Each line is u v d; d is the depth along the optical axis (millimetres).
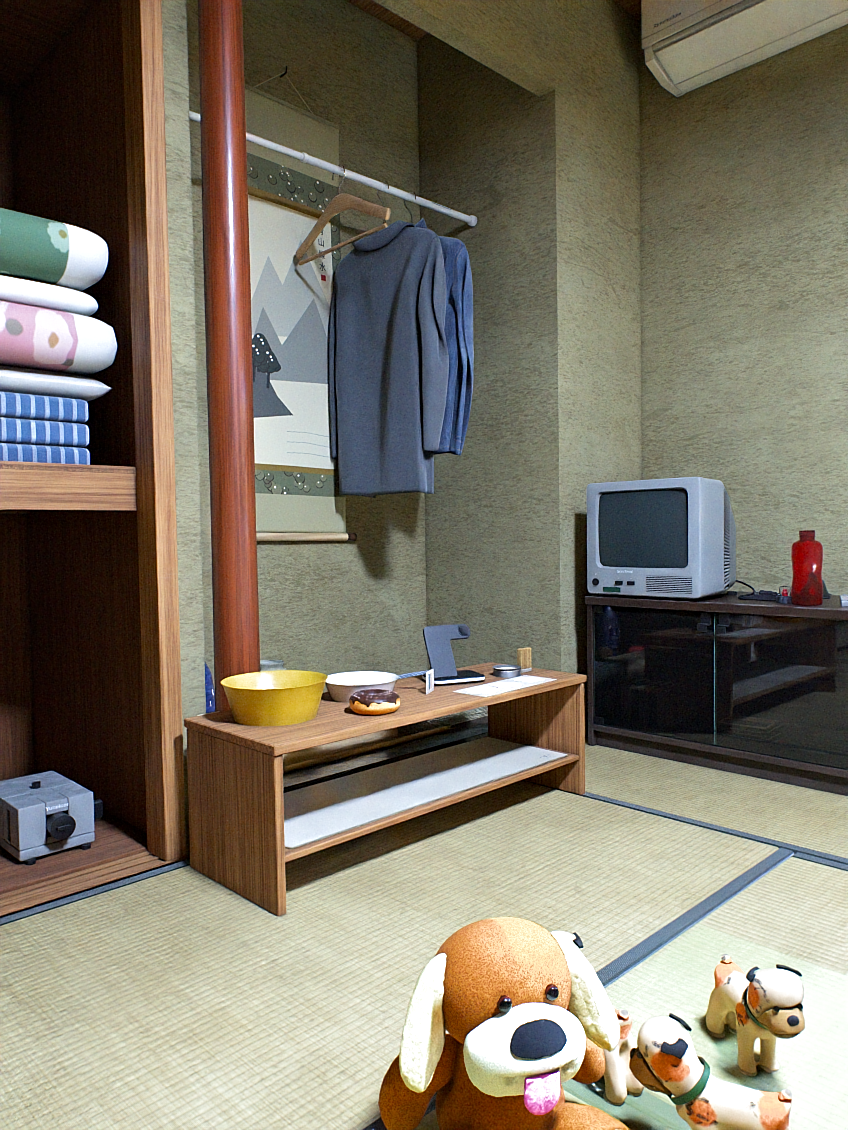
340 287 2666
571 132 2635
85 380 1760
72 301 1728
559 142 2592
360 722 1617
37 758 2336
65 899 1549
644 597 2480
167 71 1789
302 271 2639
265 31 2548
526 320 2689
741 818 1921
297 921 1446
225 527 1817
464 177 2857
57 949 1361
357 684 1933
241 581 1827
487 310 2806
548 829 1871
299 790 1842
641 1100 978
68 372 1763
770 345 2617
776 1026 957
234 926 1431
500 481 2796
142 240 1669
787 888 1546
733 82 2668
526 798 2090
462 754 2118
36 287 1678
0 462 1548
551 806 2027
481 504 2862
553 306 2610
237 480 1817
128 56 1680
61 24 1957
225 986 1241
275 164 2560
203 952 1344
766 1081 1009
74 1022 1155
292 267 2612
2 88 2230
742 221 2665
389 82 2906
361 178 2469
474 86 2808
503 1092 791
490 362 2806
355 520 2833
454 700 1813
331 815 1675
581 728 2103
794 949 1322
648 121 2889
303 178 2635
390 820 1656
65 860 1703
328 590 2757
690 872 1625
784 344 2586
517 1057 784
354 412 2649
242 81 1816
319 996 1210
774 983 969
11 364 1669
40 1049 1096
